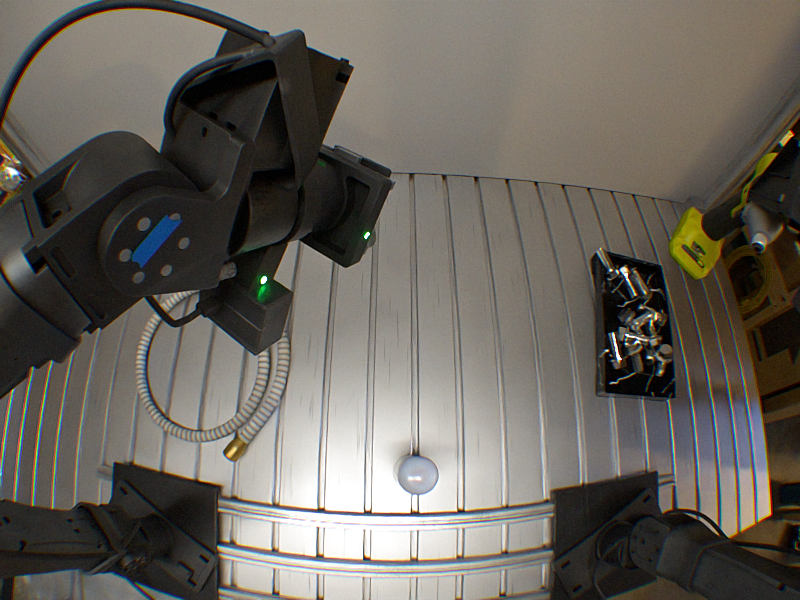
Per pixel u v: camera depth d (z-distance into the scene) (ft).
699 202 2.119
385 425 1.568
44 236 0.284
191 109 0.476
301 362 1.689
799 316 2.593
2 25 0.853
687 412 1.550
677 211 2.209
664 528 0.842
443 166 2.166
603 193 2.229
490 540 1.323
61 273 0.320
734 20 0.929
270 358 1.692
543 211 2.166
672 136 1.713
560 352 1.728
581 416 1.581
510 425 1.568
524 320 1.805
